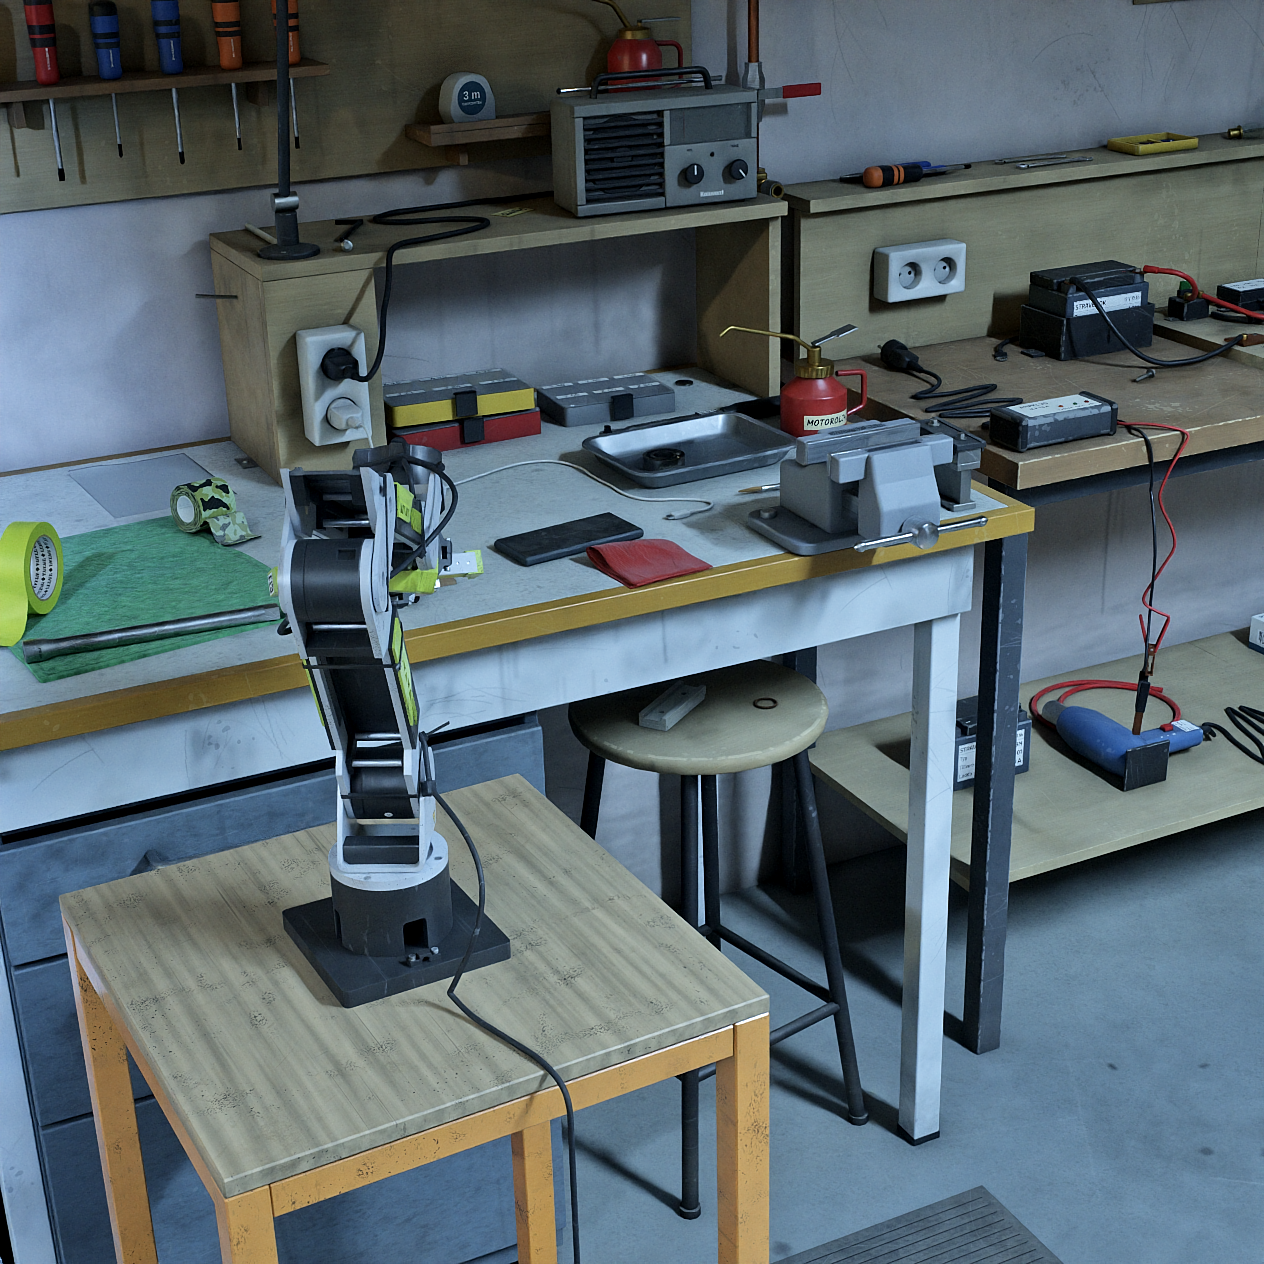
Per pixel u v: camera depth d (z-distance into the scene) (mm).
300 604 1341
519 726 2130
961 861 2820
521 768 2135
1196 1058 2813
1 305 2428
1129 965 3037
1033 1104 2724
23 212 2402
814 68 2817
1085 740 3063
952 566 2308
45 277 2440
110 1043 1730
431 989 1544
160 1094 1477
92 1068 1731
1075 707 3126
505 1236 2351
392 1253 2283
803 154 2856
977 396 2689
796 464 2211
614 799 3097
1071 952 3075
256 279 2328
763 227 2620
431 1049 1470
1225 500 3468
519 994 1534
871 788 3032
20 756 1877
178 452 2552
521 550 2159
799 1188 2573
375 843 1546
